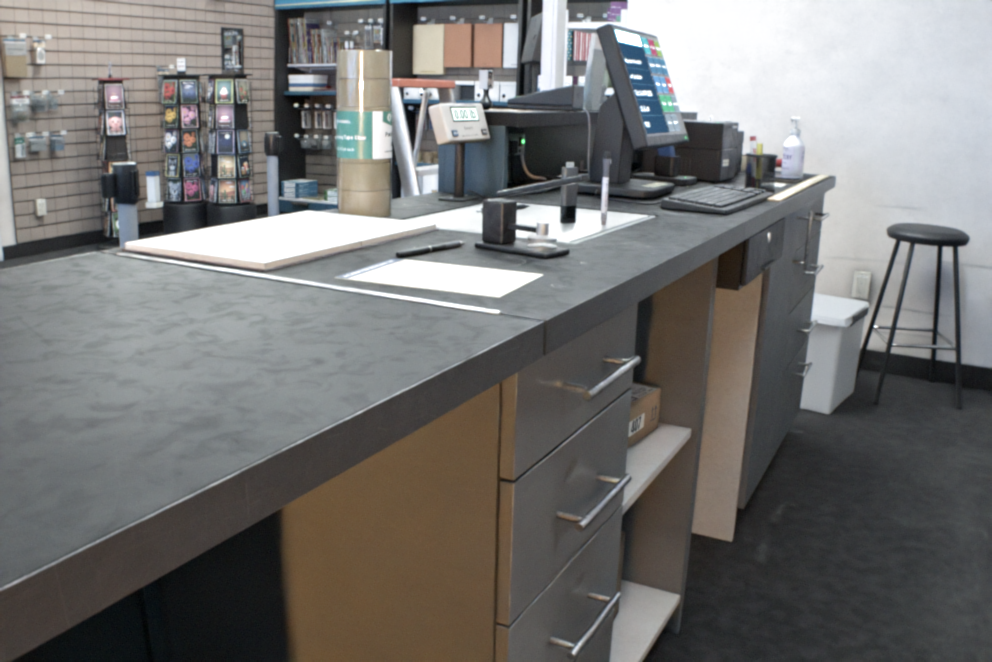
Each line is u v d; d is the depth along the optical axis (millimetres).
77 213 6341
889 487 2688
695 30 3927
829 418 3288
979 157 3484
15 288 956
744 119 3917
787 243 2317
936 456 2934
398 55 7443
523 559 1001
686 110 4033
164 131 6541
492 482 955
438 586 1027
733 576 2169
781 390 2601
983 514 2501
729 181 2462
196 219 6668
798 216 2397
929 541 2342
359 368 712
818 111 3755
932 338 3676
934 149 3562
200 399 628
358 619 1105
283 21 7927
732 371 2238
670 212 1734
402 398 661
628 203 1855
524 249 1225
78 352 728
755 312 2176
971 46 3401
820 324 3263
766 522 2457
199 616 1269
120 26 6398
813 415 3317
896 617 1981
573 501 1120
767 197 2026
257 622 1205
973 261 3586
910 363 3801
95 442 543
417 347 774
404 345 779
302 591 1143
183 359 720
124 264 1101
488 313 899
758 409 2278
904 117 3591
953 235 3283
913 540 2349
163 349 745
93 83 6275
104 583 428
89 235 6488
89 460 516
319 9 8078
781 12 3730
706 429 2307
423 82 3131
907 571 2186
